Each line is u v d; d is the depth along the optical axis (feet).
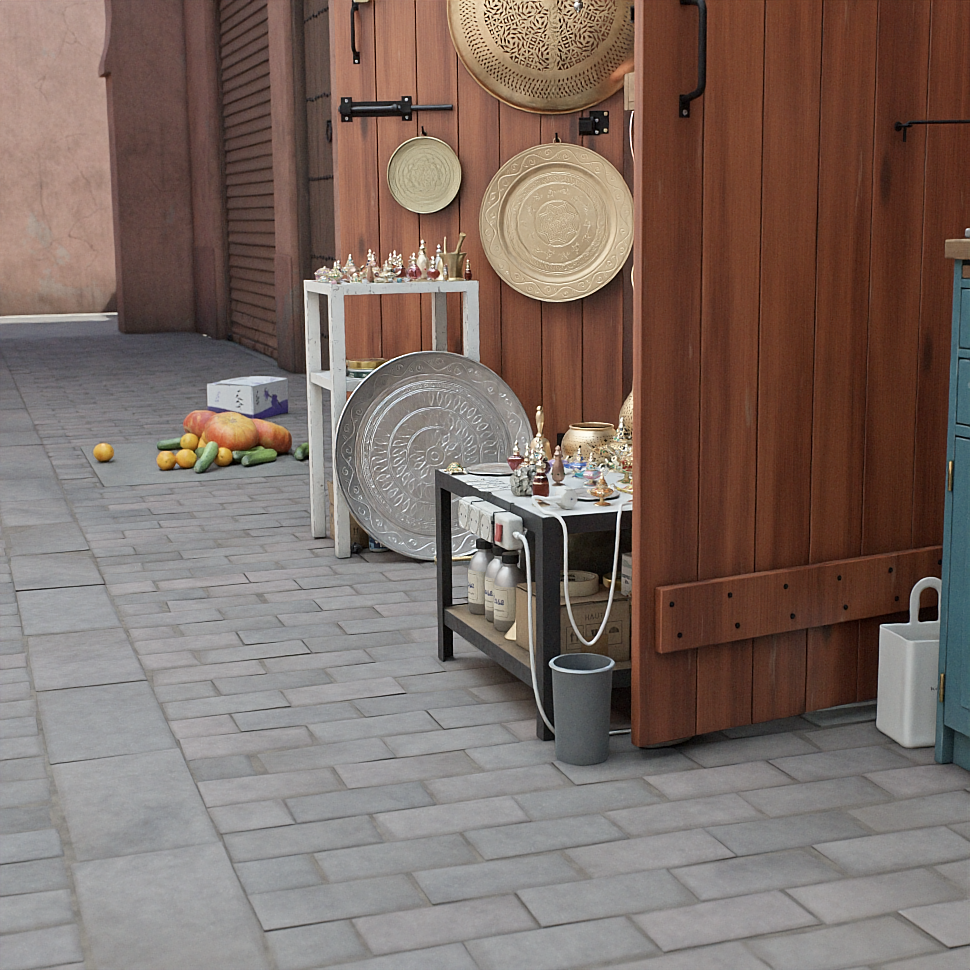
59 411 22.319
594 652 8.294
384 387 12.338
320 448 13.202
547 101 13.221
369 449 12.285
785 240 7.757
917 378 8.326
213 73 34.017
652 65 7.234
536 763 7.820
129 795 7.428
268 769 7.789
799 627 8.095
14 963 5.764
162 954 5.839
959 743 7.663
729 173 7.534
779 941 5.874
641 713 7.754
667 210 7.392
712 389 7.674
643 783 7.538
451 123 13.497
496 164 13.509
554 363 13.745
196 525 13.968
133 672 9.438
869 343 8.121
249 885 6.412
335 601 11.118
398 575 11.903
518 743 8.089
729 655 7.973
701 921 6.038
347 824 7.039
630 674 8.242
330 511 13.233
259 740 8.196
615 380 13.704
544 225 13.460
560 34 12.962
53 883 6.464
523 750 7.984
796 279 7.826
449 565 9.590
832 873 6.475
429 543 12.393
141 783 7.582
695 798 7.341
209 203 34.791
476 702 8.791
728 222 7.573
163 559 12.576
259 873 6.525
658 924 6.017
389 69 13.483
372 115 13.564
